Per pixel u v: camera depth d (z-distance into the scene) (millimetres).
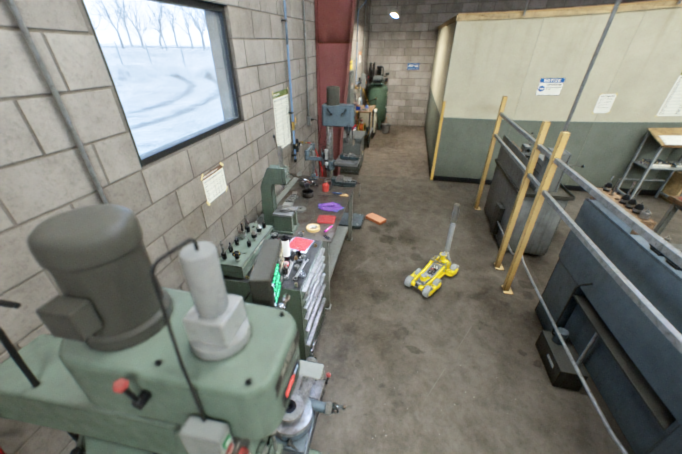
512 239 4017
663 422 1766
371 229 4696
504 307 3307
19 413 1041
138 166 1666
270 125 3240
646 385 1942
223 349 702
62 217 670
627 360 2085
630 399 2047
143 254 730
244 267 2348
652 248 1915
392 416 2352
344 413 2372
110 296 678
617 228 2179
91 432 1006
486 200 5073
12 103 1132
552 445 2194
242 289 2326
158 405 737
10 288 1184
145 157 1745
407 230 4665
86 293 657
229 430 703
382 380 2603
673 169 4950
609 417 2362
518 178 3788
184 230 2090
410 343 2921
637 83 4895
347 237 4497
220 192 2461
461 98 5481
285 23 3221
